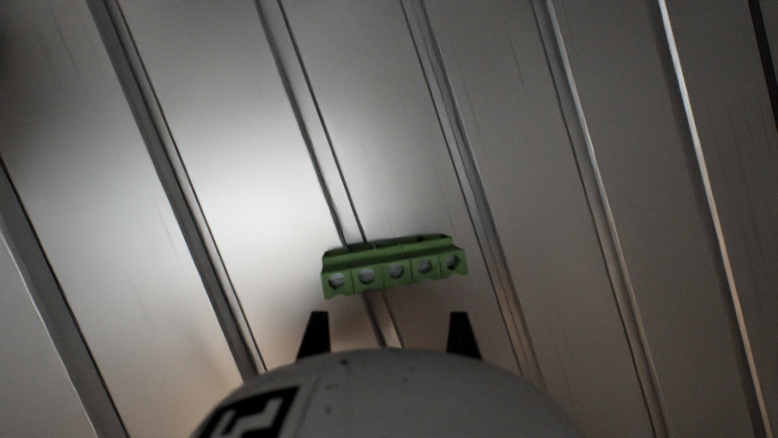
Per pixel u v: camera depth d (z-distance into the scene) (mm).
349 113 145
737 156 177
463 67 152
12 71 125
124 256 134
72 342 138
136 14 131
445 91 156
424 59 161
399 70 147
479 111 154
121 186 133
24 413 131
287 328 145
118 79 131
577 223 164
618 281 176
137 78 143
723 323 181
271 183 141
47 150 128
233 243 140
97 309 134
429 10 148
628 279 171
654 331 174
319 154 156
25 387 131
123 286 135
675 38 168
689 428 181
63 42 127
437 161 152
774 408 189
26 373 131
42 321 131
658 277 173
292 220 144
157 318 137
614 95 164
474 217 169
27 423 132
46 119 128
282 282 144
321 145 156
